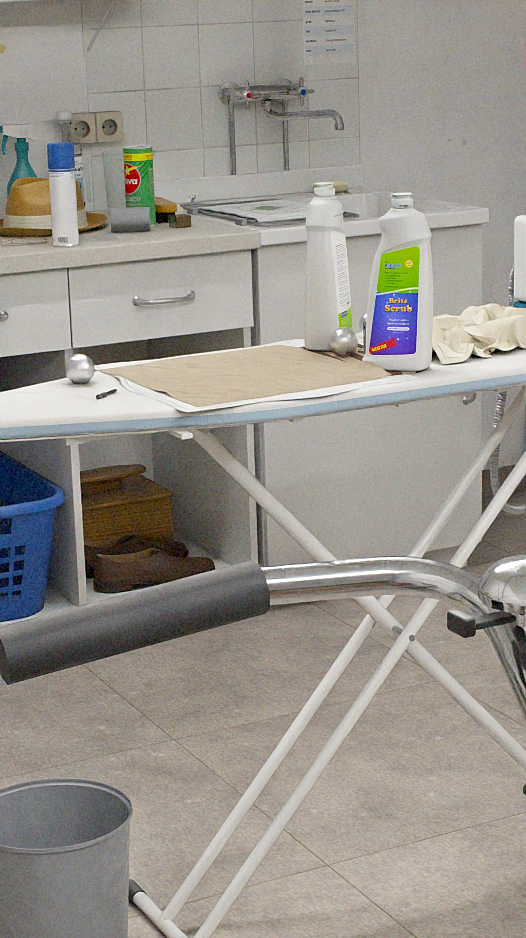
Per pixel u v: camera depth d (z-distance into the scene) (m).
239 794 3.397
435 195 4.985
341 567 1.042
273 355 2.814
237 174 4.691
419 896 3.000
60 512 4.153
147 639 1.011
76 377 2.660
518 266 3.095
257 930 2.909
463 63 4.939
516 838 3.191
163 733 3.683
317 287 2.808
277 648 4.131
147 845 3.207
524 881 3.039
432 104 4.922
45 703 3.855
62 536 4.163
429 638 4.164
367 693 2.857
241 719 3.741
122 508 4.479
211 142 4.654
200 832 3.250
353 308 4.273
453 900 2.984
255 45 4.653
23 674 0.986
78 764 3.549
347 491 4.370
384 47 4.820
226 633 4.236
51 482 4.138
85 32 4.439
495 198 5.074
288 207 4.381
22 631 0.987
